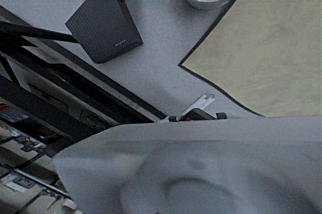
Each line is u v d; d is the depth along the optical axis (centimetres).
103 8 13.3
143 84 22.3
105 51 17.3
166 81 20.0
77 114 45.0
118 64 21.1
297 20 10.4
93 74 21.7
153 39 16.0
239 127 6.5
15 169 163.8
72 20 15.7
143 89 23.2
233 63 14.5
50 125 22.1
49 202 182.2
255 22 11.4
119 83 24.5
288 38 11.4
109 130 10.3
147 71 19.9
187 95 20.5
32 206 170.8
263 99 16.2
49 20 19.8
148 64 18.9
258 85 15.2
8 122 175.7
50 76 29.9
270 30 11.4
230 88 16.7
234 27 12.1
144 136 7.6
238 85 16.0
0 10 20.0
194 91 19.4
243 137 5.3
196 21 13.0
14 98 21.6
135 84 23.1
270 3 10.3
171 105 23.6
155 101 24.4
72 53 22.8
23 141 204.1
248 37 12.3
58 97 40.3
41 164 207.7
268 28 11.4
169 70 18.4
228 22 12.0
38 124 249.2
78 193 5.0
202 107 19.8
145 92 23.6
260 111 17.5
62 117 24.1
